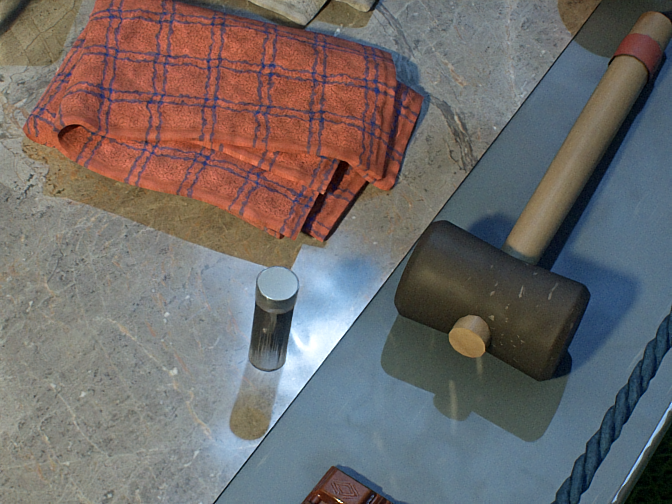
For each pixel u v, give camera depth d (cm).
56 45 115.1
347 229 108.3
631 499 171.4
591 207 111.9
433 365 103.0
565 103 117.3
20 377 99.0
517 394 102.4
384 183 110.2
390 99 112.1
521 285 99.7
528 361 99.8
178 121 108.4
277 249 106.7
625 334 106.0
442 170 112.1
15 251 104.4
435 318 101.1
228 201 105.4
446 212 110.3
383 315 104.8
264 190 106.5
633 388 91.3
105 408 98.4
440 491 97.8
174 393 99.5
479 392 102.2
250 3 119.5
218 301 103.9
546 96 117.5
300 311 104.1
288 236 105.3
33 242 105.0
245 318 103.3
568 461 99.9
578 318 100.6
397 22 120.0
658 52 117.9
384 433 99.7
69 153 106.6
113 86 109.1
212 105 109.4
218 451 97.5
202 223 107.3
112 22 111.9
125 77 109.8
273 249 106.7
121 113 108.4
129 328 101.9
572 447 100.5
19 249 104.5
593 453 88.7
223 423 98.7
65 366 99.8
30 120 108.7
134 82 109.8
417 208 110.0
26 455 95.9
